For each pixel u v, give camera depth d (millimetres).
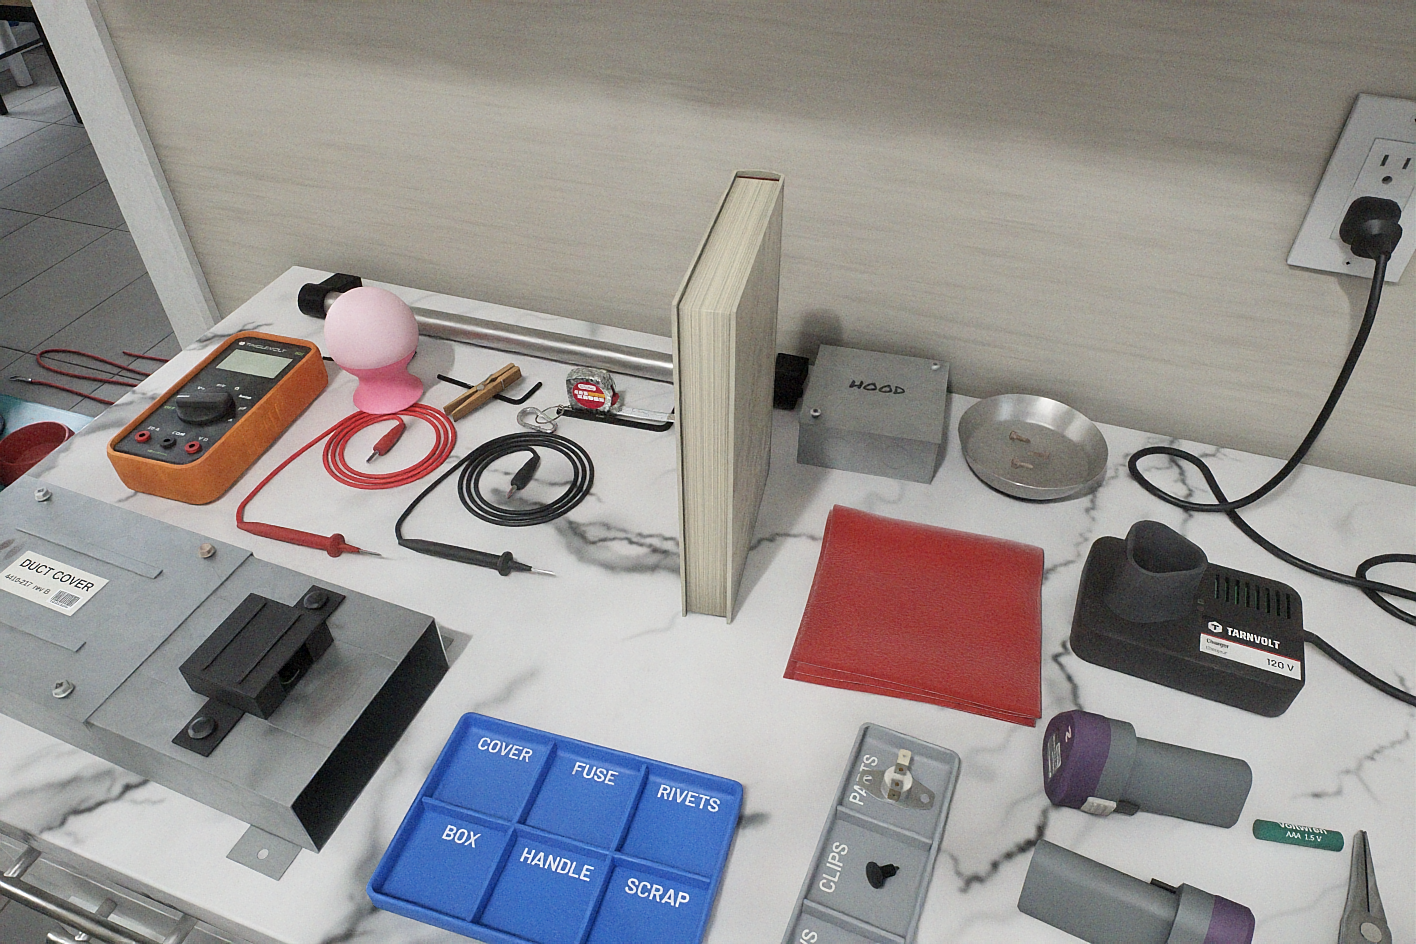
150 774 519
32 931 1333
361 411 771
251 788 470
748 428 561
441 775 525
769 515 686
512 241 844
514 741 544
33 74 3971
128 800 518
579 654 594
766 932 467
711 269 488
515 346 819
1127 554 561
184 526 677
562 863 490
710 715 561
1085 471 704
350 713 503
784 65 664
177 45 824
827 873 486
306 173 871
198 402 712
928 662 580
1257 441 729
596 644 600
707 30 666
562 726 555
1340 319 649
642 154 746
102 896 677
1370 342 652
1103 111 615
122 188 945
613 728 554
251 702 490
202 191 930
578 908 473
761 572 645
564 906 474
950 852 498
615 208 786
